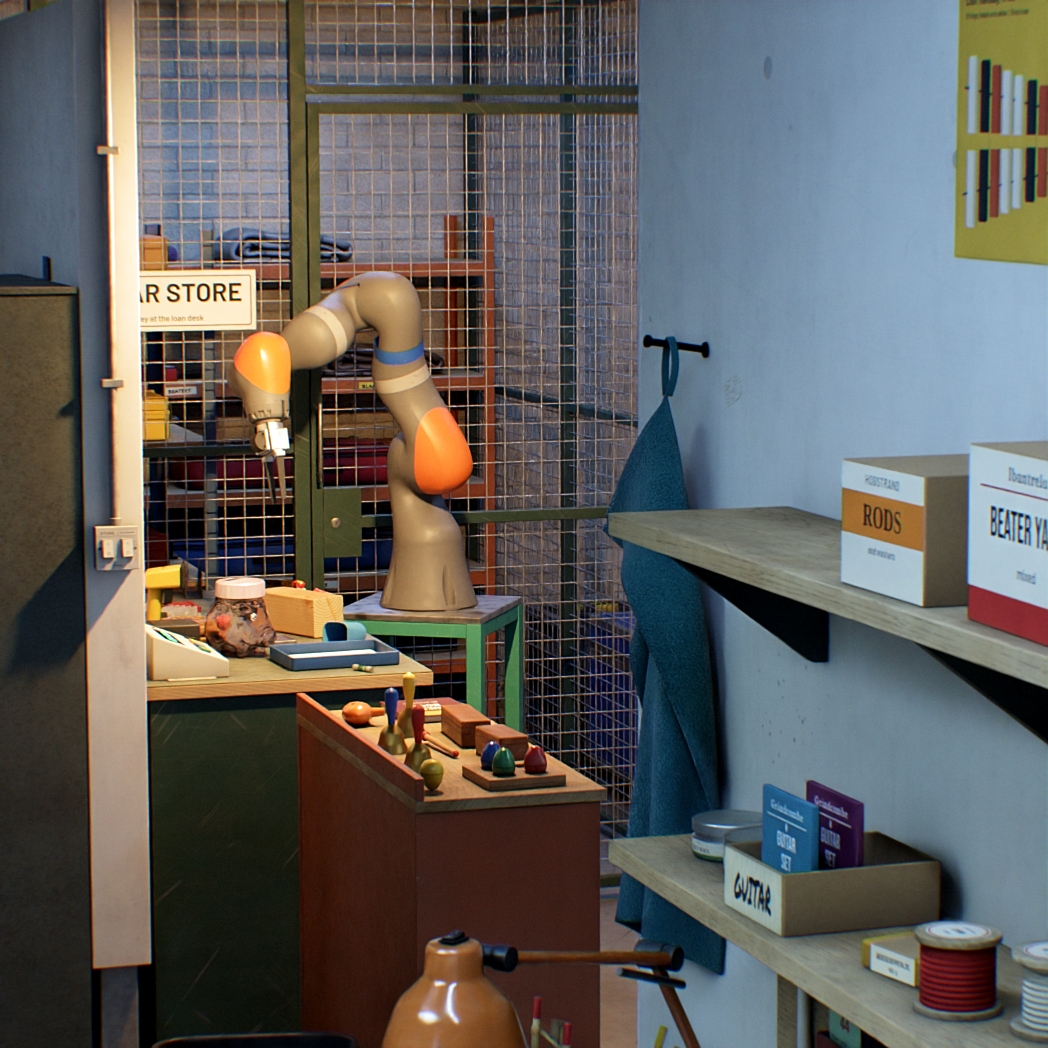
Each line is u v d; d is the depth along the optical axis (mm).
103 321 5991
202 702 6208
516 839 5291
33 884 6077
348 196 9793
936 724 2650
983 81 2511
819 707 2902
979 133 2522
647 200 3313
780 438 2971
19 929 6079
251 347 6920
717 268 3117
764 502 3018
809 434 2900
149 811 6251
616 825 8676
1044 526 2070
